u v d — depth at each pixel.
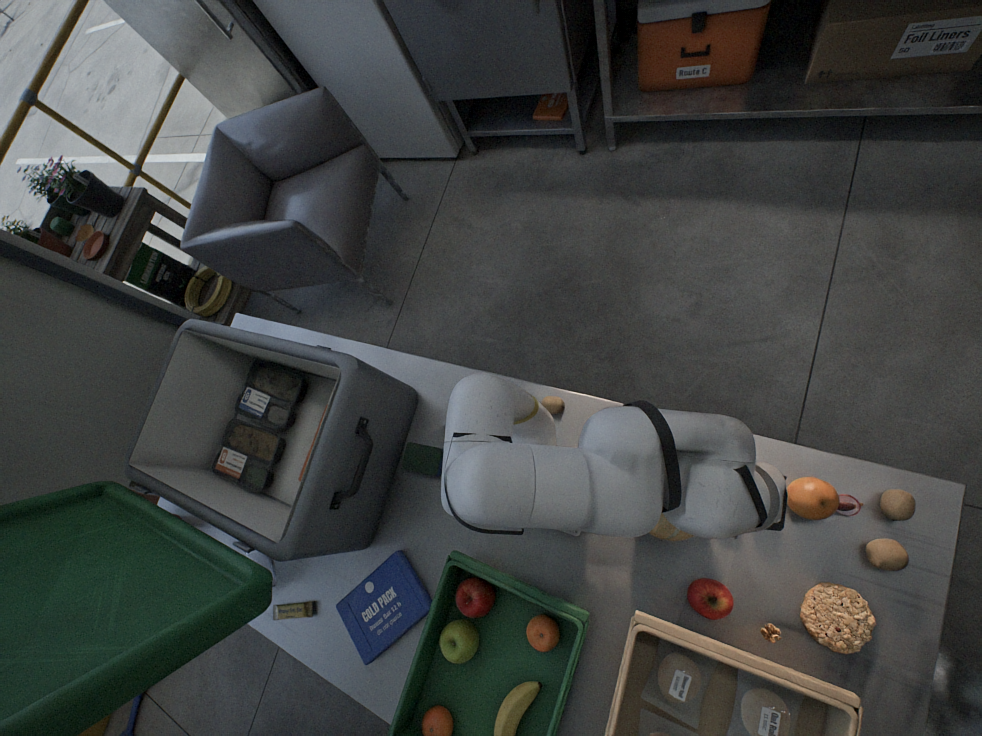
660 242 1.825
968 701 0.918
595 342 1.819
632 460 0.378
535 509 0.370
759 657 0.639
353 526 0.922
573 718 0.774
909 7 1.292
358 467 0.836
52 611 0.639
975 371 1.347
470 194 2.266
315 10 1.697
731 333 1.635
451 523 0.950
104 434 1.143
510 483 0.366
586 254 1.936
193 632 0.620
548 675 0.795
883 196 1.563
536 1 1.348
